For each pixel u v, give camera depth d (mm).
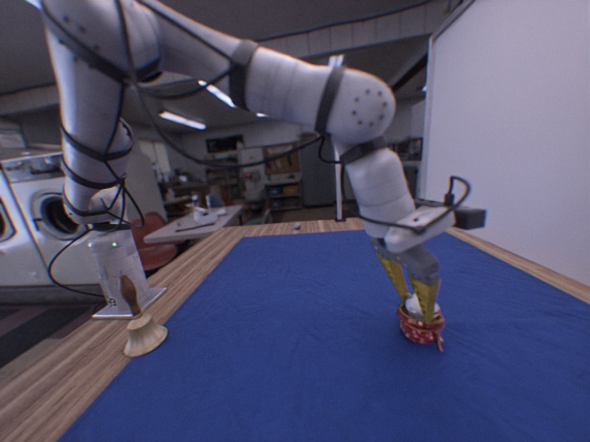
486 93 711
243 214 5856
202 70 275
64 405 346
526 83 581
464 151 832
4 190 2021
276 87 245
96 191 425
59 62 243
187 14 2459
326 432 273
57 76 260
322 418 288
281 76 241
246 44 241
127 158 395
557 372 312
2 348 1695
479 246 723
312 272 675
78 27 210
